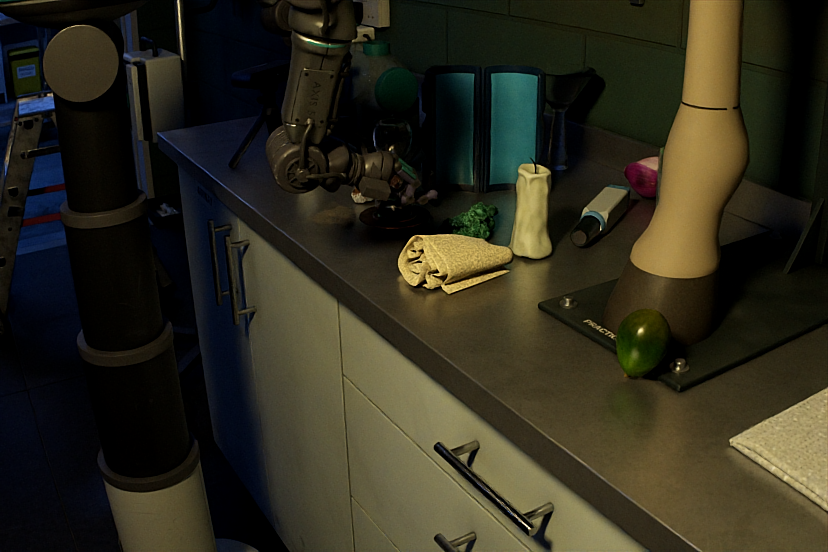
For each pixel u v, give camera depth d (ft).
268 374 4.966
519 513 2.581
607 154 4.727
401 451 3.546
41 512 6.307
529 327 2.961
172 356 3.636
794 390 2.524
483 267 3.287
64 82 2.901
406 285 3.295
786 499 2.034
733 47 2.542
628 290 2.824
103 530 6.160
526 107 4.134
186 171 5.140
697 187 2.677
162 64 6.681
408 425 3.426
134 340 3.442
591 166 4.760
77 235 3.226
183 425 3.776
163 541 3.792
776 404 2.455
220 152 5.129
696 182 2.672
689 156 2.662
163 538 3.786
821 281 3.222
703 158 2.640
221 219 5.113
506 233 3.797
